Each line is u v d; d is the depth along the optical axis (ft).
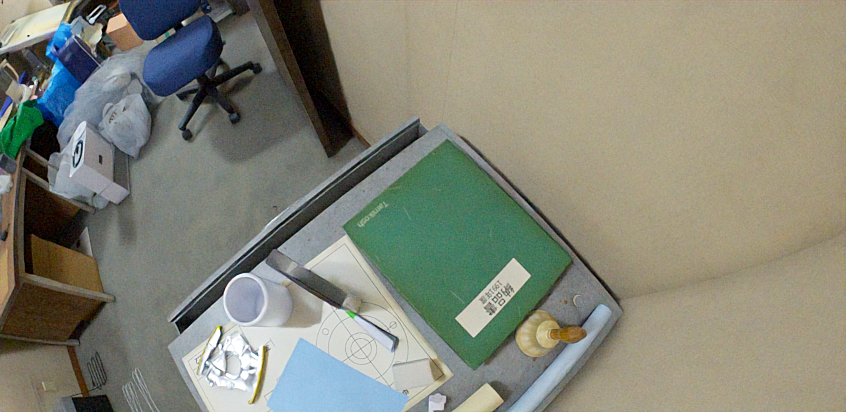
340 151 4.840
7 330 1.771
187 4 3.752
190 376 1.459
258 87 5.412
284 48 2.673
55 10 3.860
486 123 1.963
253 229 4.403
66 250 3.369
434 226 1.650
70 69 3.530
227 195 4.608
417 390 1.478
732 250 0.857
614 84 1.010
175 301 3.986
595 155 1.351
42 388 2.136
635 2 0.701
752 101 0.526
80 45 3.461
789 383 0.304
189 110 4.846
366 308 1.634
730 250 0.868
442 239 1.625
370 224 1.657
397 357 1.542
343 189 2.126
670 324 1.120
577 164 1.502
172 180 4.740
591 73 1.072
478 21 1.380
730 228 0.830
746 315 0.662
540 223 1.790
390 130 3.525
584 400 1.256
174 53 3.656
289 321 1.604
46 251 2.804
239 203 4.555
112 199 4.387
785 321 0.448
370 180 1.895
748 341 0.576
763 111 0.502
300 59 4.623
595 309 1.549
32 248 2.447
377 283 1.681
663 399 0.791
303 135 4.965
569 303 1.620
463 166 1.772
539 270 1.559
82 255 3.792
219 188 4.656
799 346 0.337
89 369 3.392
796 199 0.486
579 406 1.245
